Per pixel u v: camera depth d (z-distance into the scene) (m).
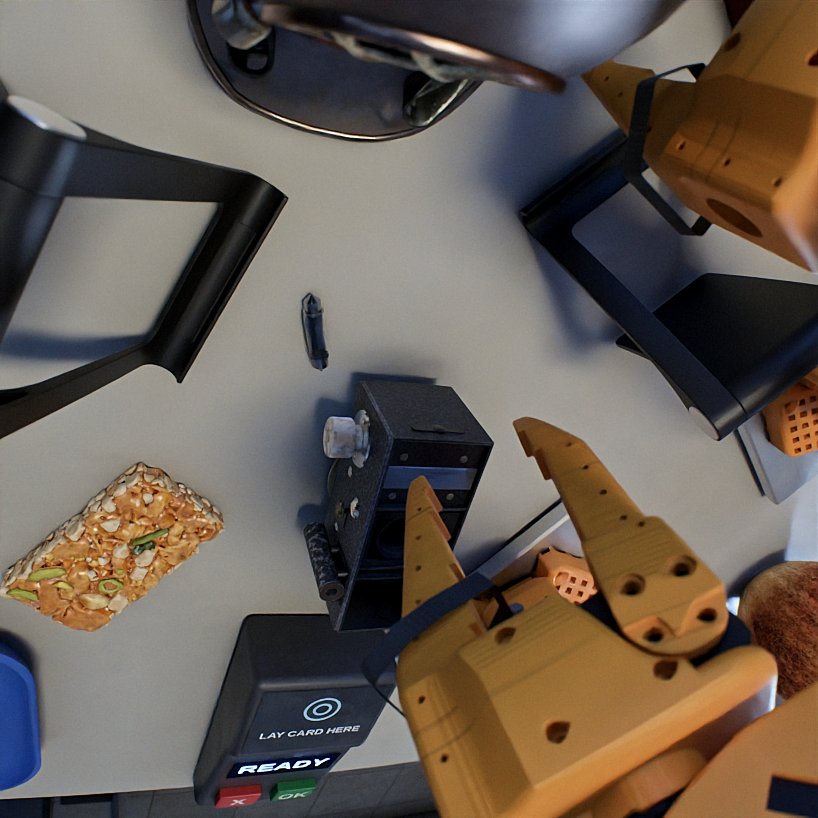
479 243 0.242
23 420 0.152
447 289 0.250
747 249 0.287
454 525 0.246
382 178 0.216
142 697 0.332
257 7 0.119
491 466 0.314
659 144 0.133
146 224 0.200
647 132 0.141
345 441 0.227
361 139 0.202
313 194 0.212
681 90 0.135
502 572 0.344
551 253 0.237
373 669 0.129
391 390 0.243
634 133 0.133
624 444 0.338
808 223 0.112
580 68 0.102
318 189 0.212
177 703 0.344
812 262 0.122
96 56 0.170
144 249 0.205
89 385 0.181
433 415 0.233
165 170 0.140
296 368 0.248
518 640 0.113
